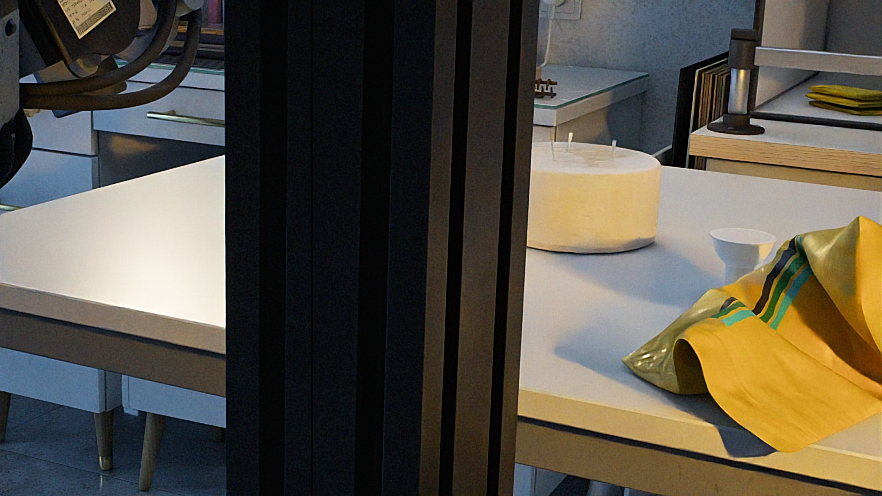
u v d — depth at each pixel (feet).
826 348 2.827
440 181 1.081
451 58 1.066
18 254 3.580
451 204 1.139
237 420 1.207
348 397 1.145
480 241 1.166
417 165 1.067
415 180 1.071
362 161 1.092
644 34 7.571
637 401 2.694
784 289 2.872
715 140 5.196
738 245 3.325
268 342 1.200
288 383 1.172
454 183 1.134
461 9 1.097
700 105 6.079
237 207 1.158
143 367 3.221
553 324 3.160
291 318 1.156
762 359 2.673
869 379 2.791
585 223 3.761
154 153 7.992
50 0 1.495
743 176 4.960
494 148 1.163
